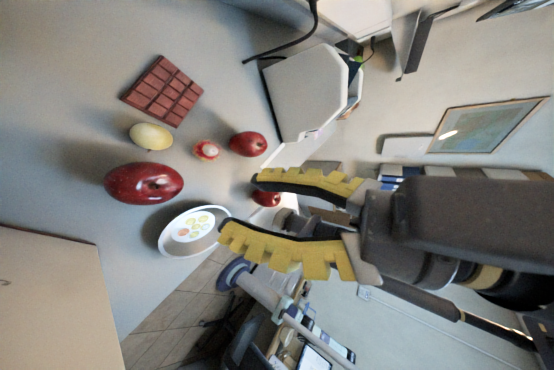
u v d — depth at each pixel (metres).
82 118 0.162
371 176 1.872
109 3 0.161
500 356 1.325
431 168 1.383
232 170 0.347
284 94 0.361
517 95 0.887
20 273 0.097
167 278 0.273
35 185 0.147
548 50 0.739
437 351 1.421
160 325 1.131
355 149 1.676
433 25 0.833
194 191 0.282
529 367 1.251
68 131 0.156
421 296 0.349
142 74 0.192
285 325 1.493
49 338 0.073
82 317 0.091
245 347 1.414
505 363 1.286
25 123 0.137
